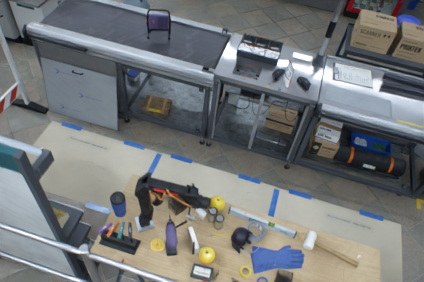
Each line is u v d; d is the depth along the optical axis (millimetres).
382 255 3028
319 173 3497
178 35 3223
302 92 2903
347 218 3215
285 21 5070
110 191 3174
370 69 3166
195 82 2983
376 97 2946
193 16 4949
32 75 3978
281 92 2889
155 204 2273
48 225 1930
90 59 3165
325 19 5191
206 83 2956
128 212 2235
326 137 3301
